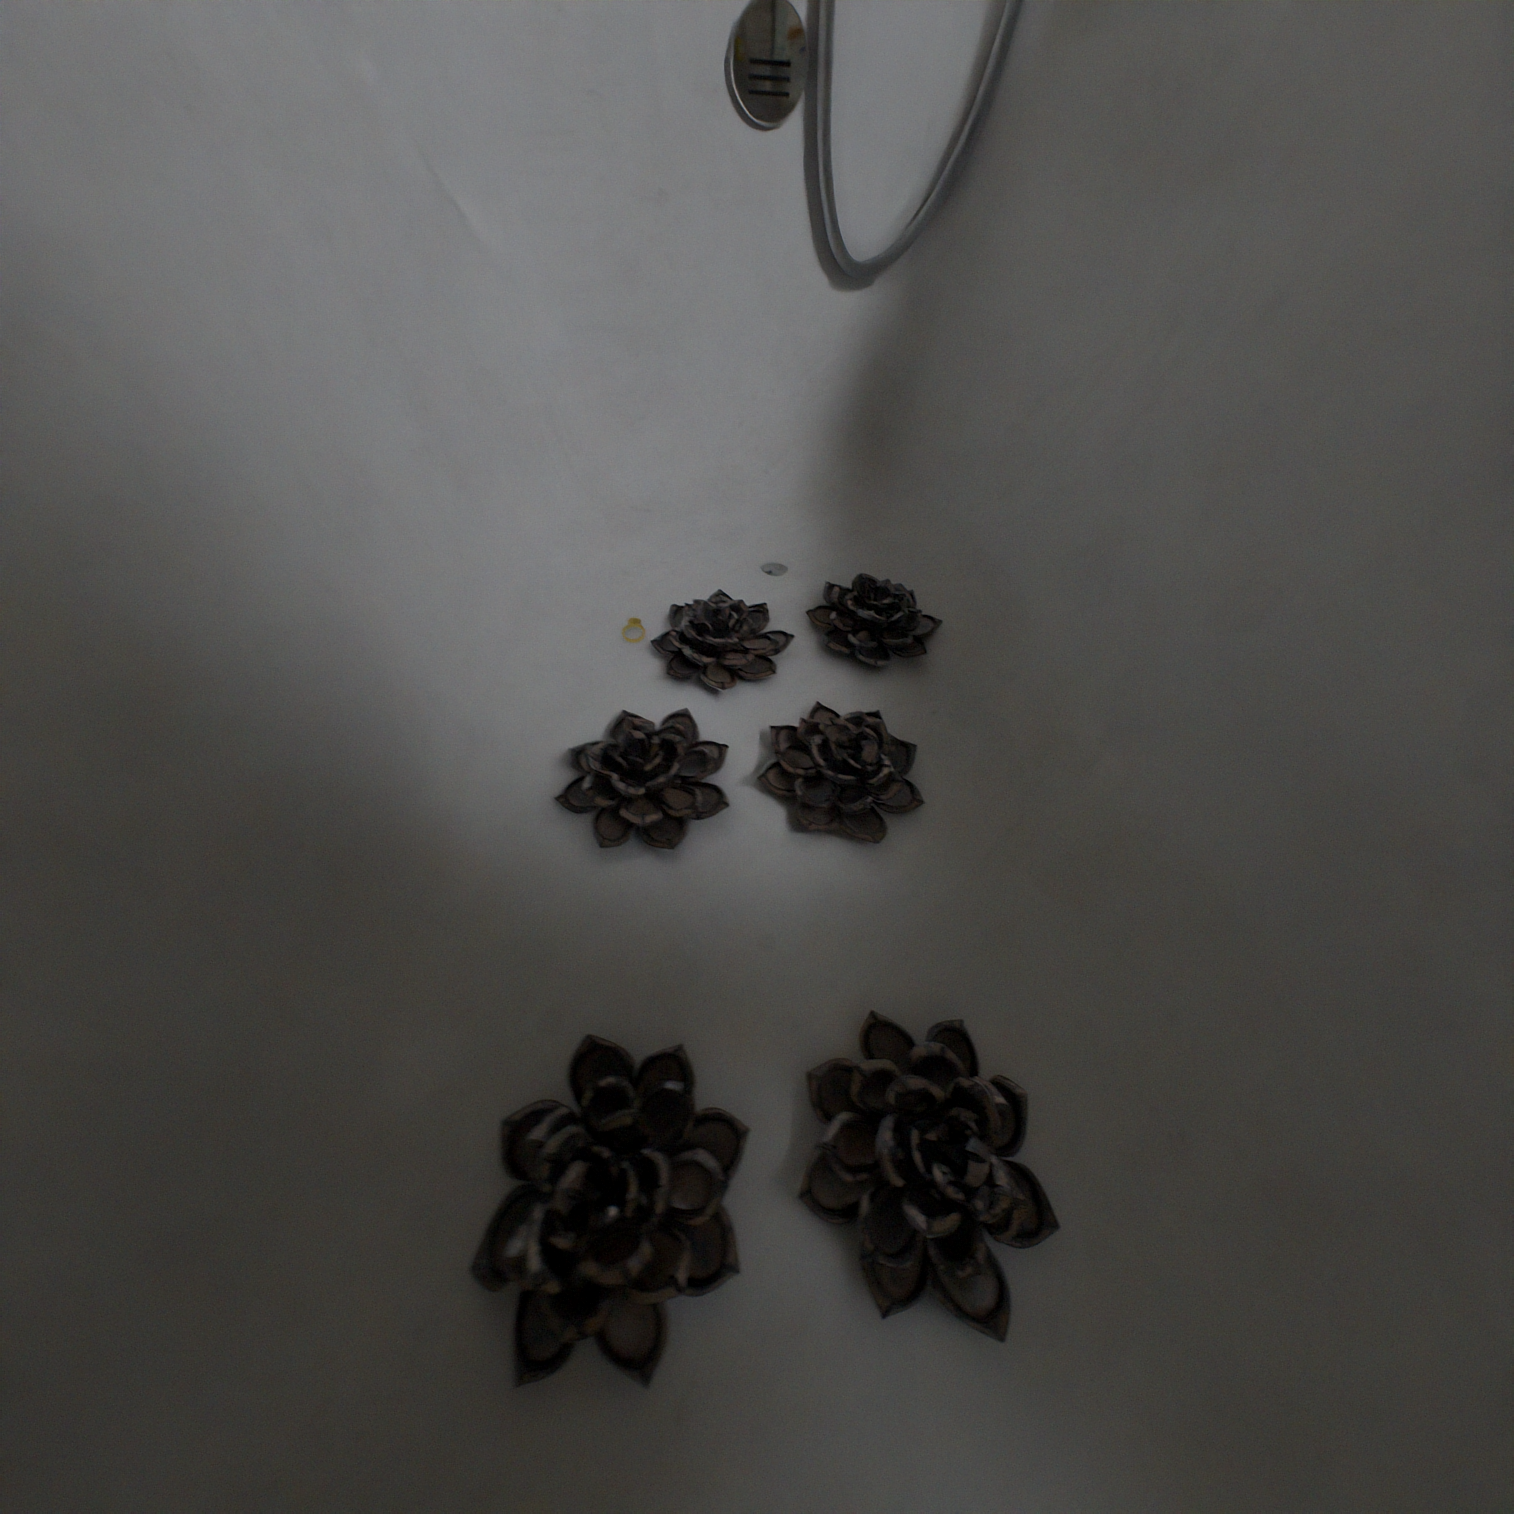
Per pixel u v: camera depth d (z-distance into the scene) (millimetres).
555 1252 205
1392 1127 240
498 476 446
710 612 428
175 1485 163
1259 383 315
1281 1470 196
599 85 431
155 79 206
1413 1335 214
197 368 216
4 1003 146
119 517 185
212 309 224
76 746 167
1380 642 259
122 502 186
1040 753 396
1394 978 247
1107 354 415
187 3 218
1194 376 352
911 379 571
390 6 324
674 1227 226
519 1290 210
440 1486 184
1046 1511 189
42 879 156
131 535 188
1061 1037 282
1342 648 274
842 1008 286
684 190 482
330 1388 192
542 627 444
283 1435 183
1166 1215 239
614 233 491
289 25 266
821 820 347
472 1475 186
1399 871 249
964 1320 208
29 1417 141
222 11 233
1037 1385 207
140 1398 161
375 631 301
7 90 162
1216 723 332
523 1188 227
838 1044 276
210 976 197
